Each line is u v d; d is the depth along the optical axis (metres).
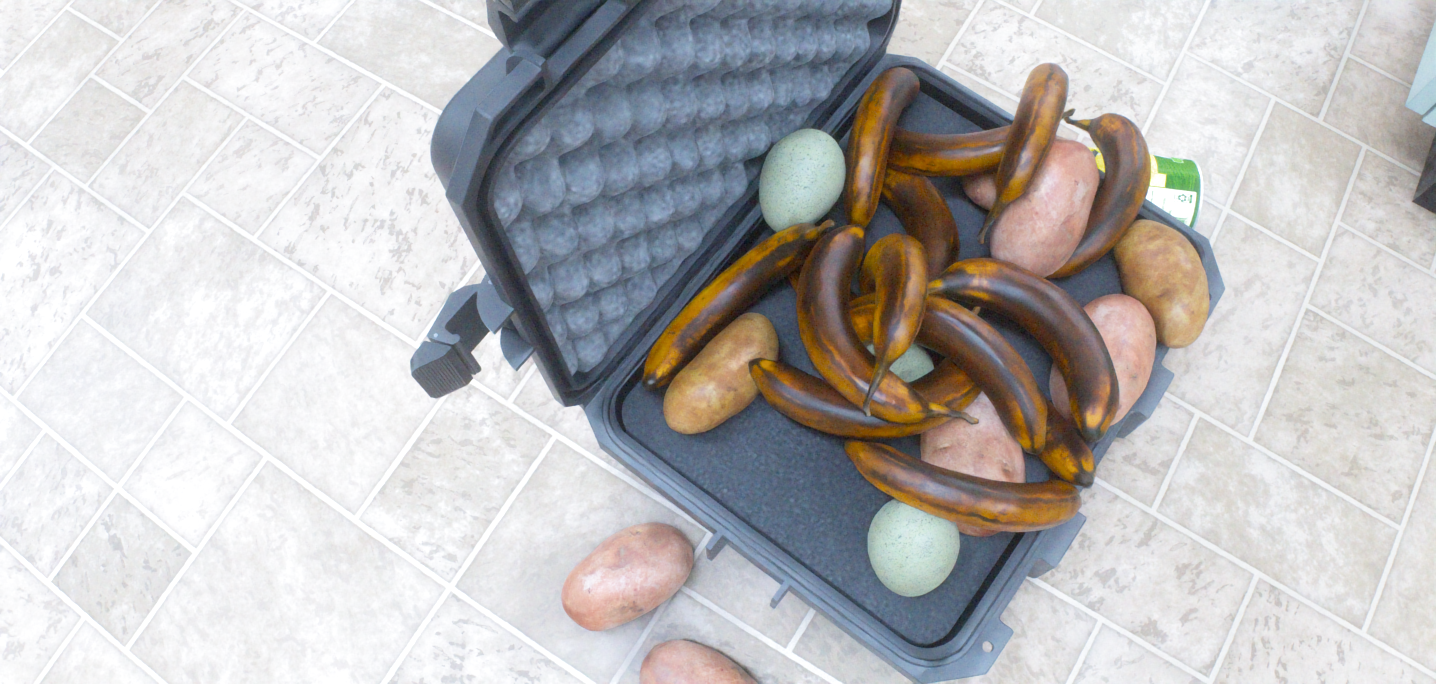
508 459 0.852
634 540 0.772
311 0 1.038
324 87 0.996
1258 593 0.788
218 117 0.988
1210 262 0.753
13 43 1.039
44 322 0.913
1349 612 0.779
